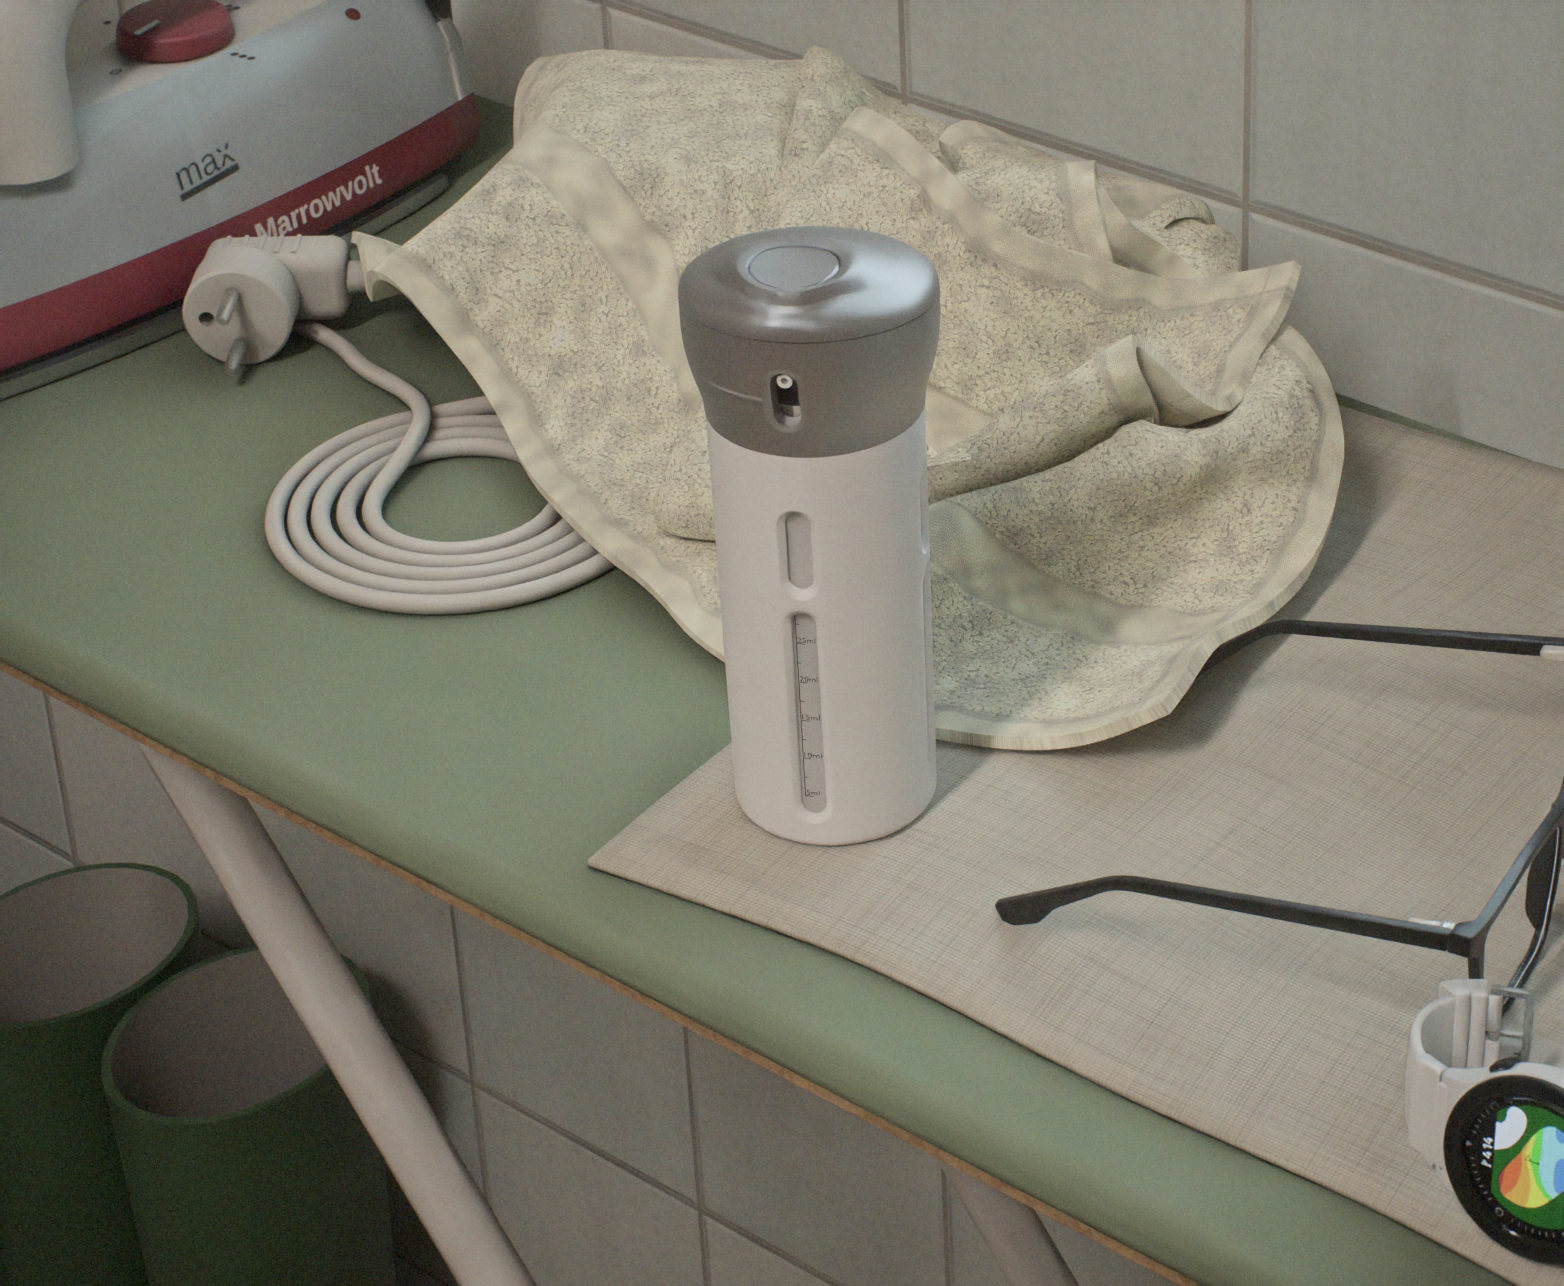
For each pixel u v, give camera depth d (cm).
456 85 135.8
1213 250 116.6
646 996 99.7
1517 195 121.0
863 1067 93.4
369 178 132.7
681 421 117.8
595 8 146.3
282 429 121.8
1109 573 109.8
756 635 97.7
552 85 126.5
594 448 117.4
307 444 120.9
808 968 96.6
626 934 98.2
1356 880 98.8
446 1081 187.3
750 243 94.2
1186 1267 87.9
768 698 98.5
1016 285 113.2
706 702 107.3
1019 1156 90.5
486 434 120.0
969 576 108.3
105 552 115.5
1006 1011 94.4
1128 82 129.8
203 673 109.5
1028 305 113.5
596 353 119.0
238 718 107.4
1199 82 127.7
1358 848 100.0
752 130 120.8
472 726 106.6
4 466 120.3
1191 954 96.2
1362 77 123.1
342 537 115.8
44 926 188.7
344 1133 177.2
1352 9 122.2
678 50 144.2
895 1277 169.1
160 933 190.0
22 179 122.6
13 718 200.6
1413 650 108.1
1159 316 115.1
